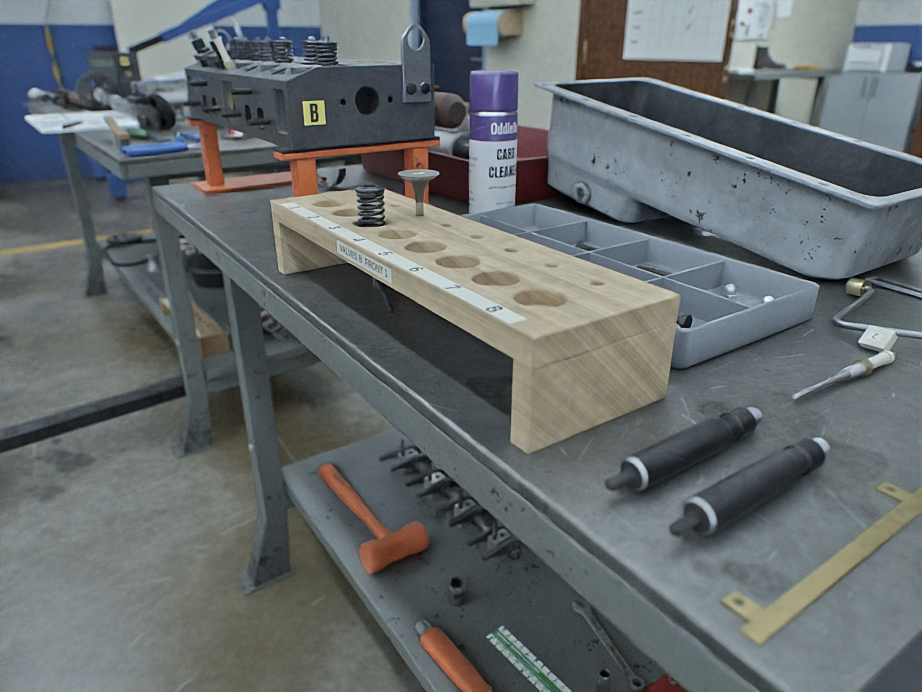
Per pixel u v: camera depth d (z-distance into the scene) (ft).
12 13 16.858
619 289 1.501
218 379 6.154
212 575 4.796
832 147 2.759
